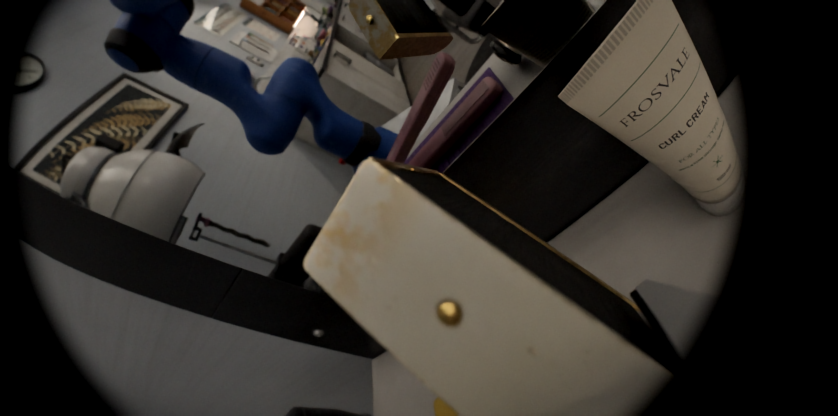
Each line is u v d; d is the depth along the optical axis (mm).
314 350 470
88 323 428
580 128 215
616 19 171
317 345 397
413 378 347
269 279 305
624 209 237
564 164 234
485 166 232
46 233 261
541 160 231
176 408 704
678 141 138
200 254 279
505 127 212
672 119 133
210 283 307
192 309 338
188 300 326
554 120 210
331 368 517
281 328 366
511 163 231
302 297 326
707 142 136
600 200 260
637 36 120
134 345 467
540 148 224
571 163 234
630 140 144
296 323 359
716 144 137
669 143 139
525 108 204
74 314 414
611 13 169
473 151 223
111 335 449
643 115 134
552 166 234
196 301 328
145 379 573
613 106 134
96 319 418
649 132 138
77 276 350
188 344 457
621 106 133
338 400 632
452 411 276
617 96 131
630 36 120
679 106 130
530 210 262
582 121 212
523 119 209
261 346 459
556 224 274
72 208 242
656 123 135
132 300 380
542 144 222
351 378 549
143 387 611
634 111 134
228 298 324
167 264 288
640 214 224
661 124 135
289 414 360
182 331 430
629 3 165
